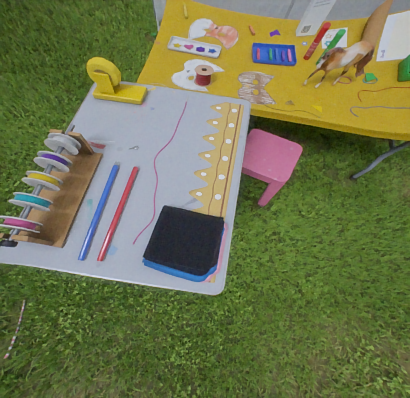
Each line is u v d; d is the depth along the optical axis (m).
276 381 0.909
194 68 0.852
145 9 1.711
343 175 1.311
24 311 0.930
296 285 1.053
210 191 0.528
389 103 0.858
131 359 0.884
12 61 1.428
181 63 0.859
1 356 0.888
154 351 0.908
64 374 0.860
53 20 1.582
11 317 0.923
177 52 0.882
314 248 1.124
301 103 0.826
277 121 1.427
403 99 0.866
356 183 1.297
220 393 0.878
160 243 0.454
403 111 0.845
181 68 0.848
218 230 0.477
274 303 1.016
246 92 0.822
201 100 0.634
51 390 0.860
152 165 0.543
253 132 1.004
